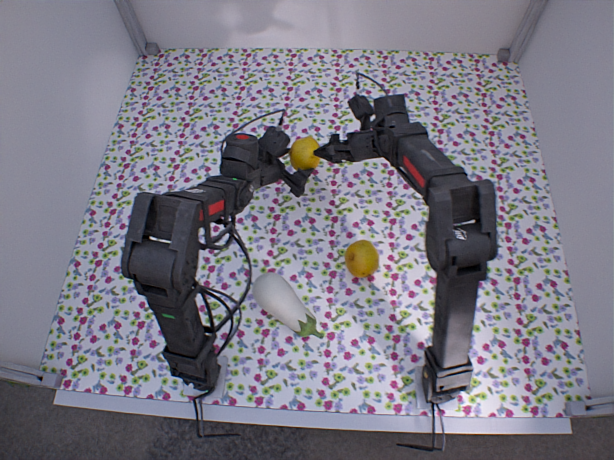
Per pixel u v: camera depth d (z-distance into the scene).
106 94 1.083
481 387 0.808
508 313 0.871
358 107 0.835
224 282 0.923
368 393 0.811
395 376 0.824
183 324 0.608
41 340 0.854
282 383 0.825
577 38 0.878
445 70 1.187
